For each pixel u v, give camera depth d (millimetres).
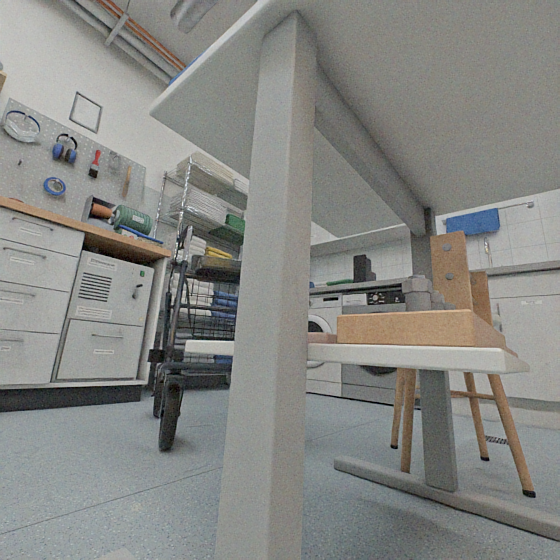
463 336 232
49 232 1417
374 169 577
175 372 936
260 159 352
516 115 520
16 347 1277
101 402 1557
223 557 255
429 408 727
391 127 563
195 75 480
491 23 383
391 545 510
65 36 2142
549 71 440
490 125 544
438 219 2698
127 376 1638
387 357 255
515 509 601
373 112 531
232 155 670
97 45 2309
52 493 617
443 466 682
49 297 1386
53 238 1427
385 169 628
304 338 304
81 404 1489
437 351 232
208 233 2773
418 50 421
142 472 746
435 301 326
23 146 1860
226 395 2145
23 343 1296
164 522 538
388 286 2285
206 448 958
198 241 2432
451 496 661
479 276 686
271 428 255
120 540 481
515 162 638
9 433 992
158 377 1348
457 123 544
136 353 1690
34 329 1331
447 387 729
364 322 287
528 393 1626
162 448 902
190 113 557
